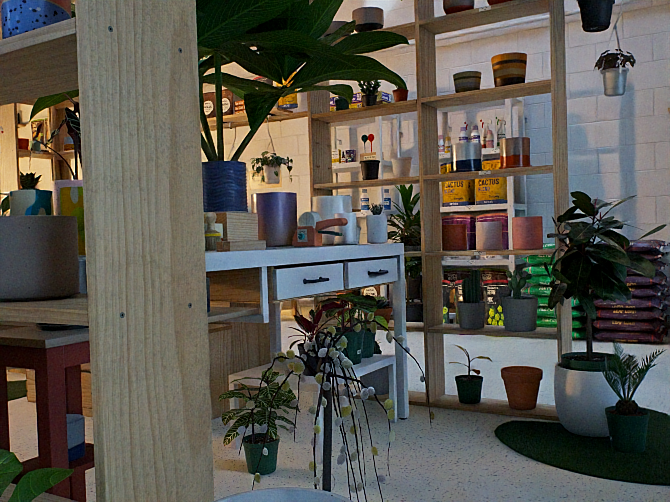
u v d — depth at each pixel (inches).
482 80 226.74
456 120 232.08
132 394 32.76
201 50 83.40
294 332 222.83
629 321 180.85
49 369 53.54
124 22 32.66
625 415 91.87
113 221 31.93
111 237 31.81
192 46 36.66
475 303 116.97
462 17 115.35
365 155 235.30
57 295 38.01
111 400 31.68
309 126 131.38
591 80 208.72
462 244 118.64
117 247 32.11
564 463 88.32
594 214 99.01
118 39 32.33
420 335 206.99
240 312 79.44
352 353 103.55
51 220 37.71
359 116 130.75
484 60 226.11
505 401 119.62
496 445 97.38
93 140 31.01
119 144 32.30
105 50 31.67
